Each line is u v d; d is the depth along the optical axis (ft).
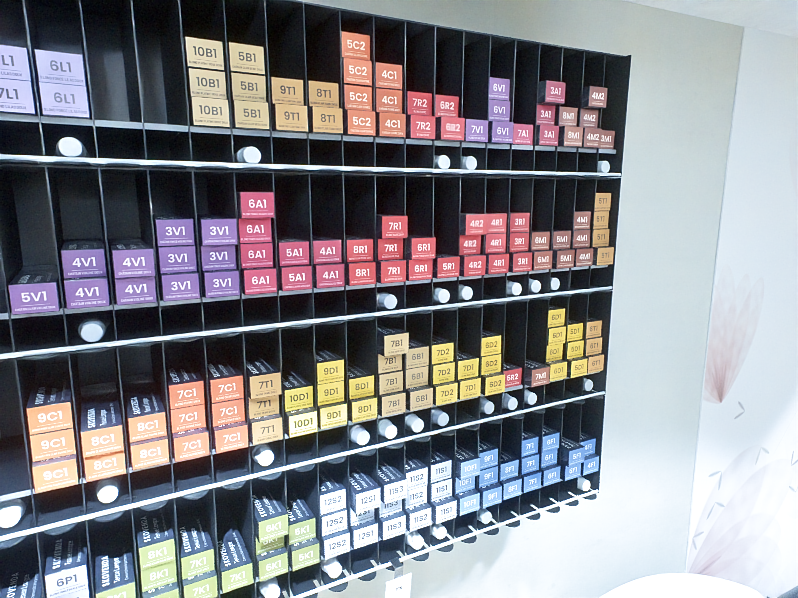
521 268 2.810
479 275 2.690
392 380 2.585
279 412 2.350
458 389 2.774
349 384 2.489
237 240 2.108
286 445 2.593
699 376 4.738
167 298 2.028
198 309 2.188
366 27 2.314
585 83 3.007
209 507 2.390
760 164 4.645
